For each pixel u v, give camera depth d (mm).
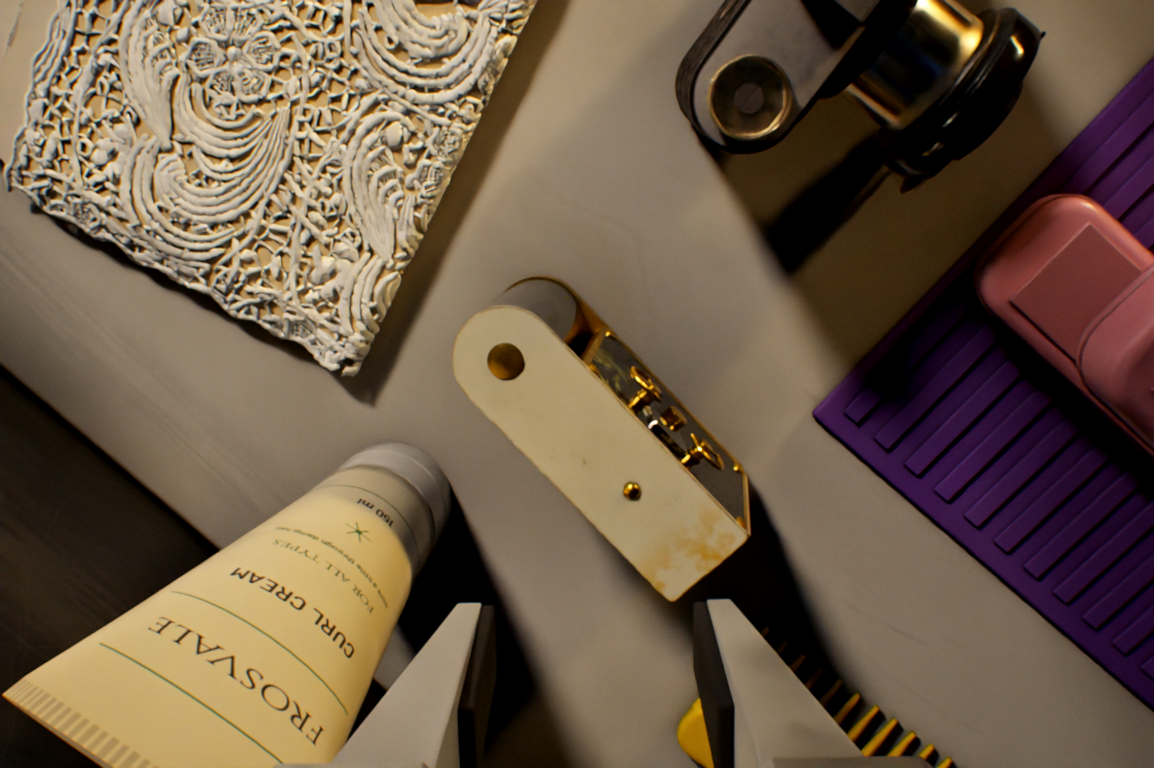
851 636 358
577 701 376
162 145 337
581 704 376
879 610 355
